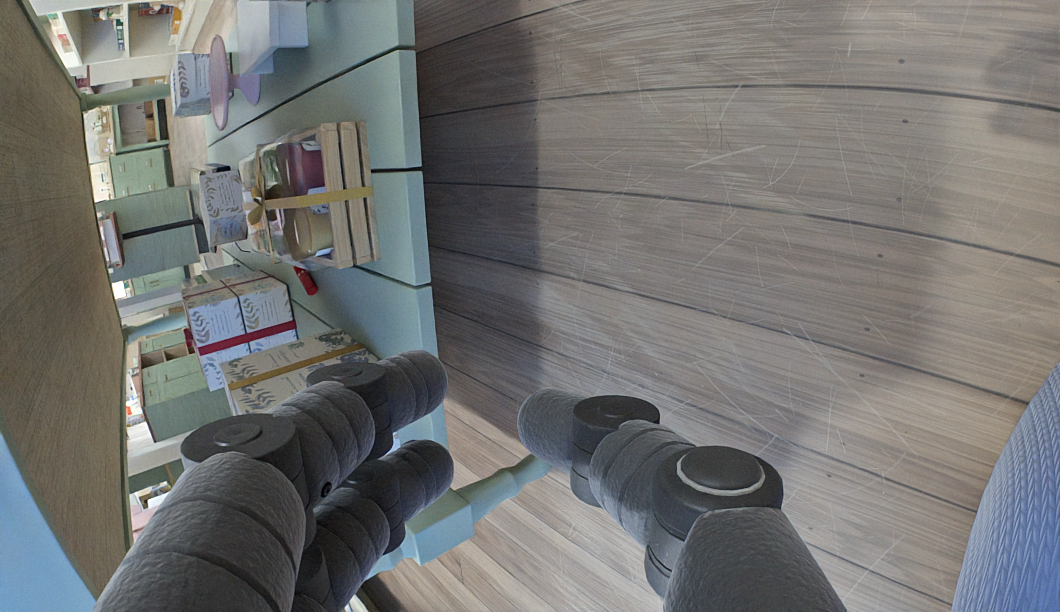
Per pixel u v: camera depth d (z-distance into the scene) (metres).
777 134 0.364
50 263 0.554
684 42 0.399
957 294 0.282
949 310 0.289
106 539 0.454
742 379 0.451
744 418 0.459
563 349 0.639
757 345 0.431
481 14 0.584
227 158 1.130
